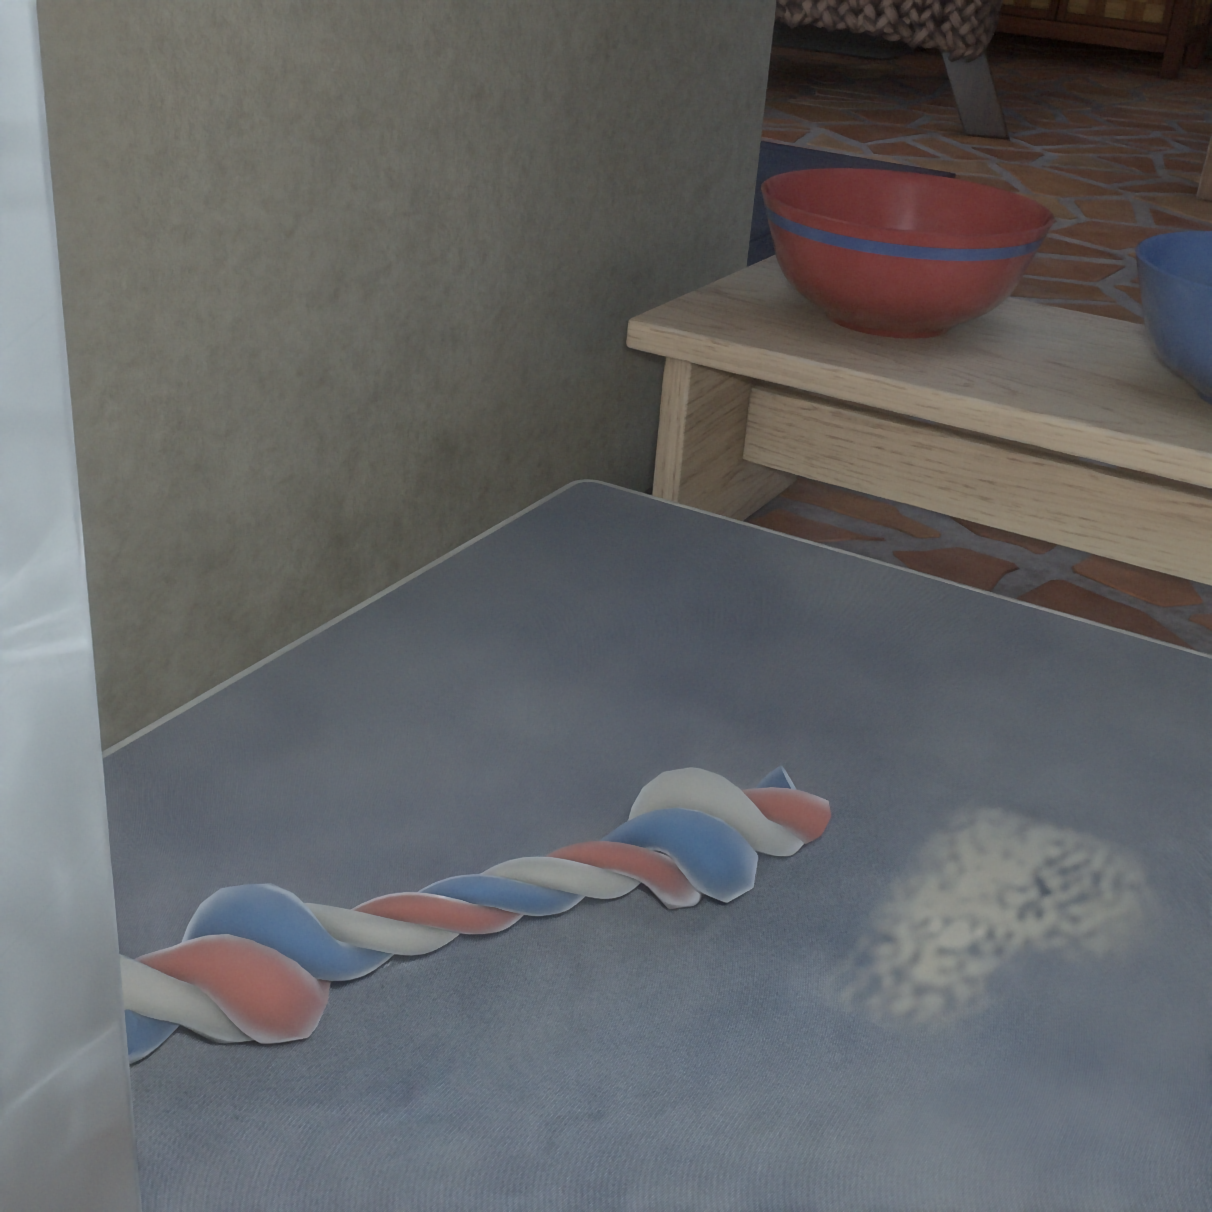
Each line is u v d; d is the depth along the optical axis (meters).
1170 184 2.274
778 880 0.558
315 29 0.670
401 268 0.772
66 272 0.588
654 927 0.530
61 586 0.133
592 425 0.997
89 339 0.608
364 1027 0.477
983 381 0.849
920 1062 0.480
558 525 0.823
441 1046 0.472
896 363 0.867
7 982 0.141
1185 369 0.817
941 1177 0.439
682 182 1.011
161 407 0.653
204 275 0.653
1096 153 2.466
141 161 0.605
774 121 2.521
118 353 0.623
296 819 0.571
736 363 0.884
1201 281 0.894
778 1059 0.477
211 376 0.674
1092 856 0.585
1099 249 1.872
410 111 0.743
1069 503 0.921
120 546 0.655
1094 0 3.397
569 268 0.916
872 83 2.989
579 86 0.869
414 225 0.771
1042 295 1.654
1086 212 2.054
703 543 0.815
